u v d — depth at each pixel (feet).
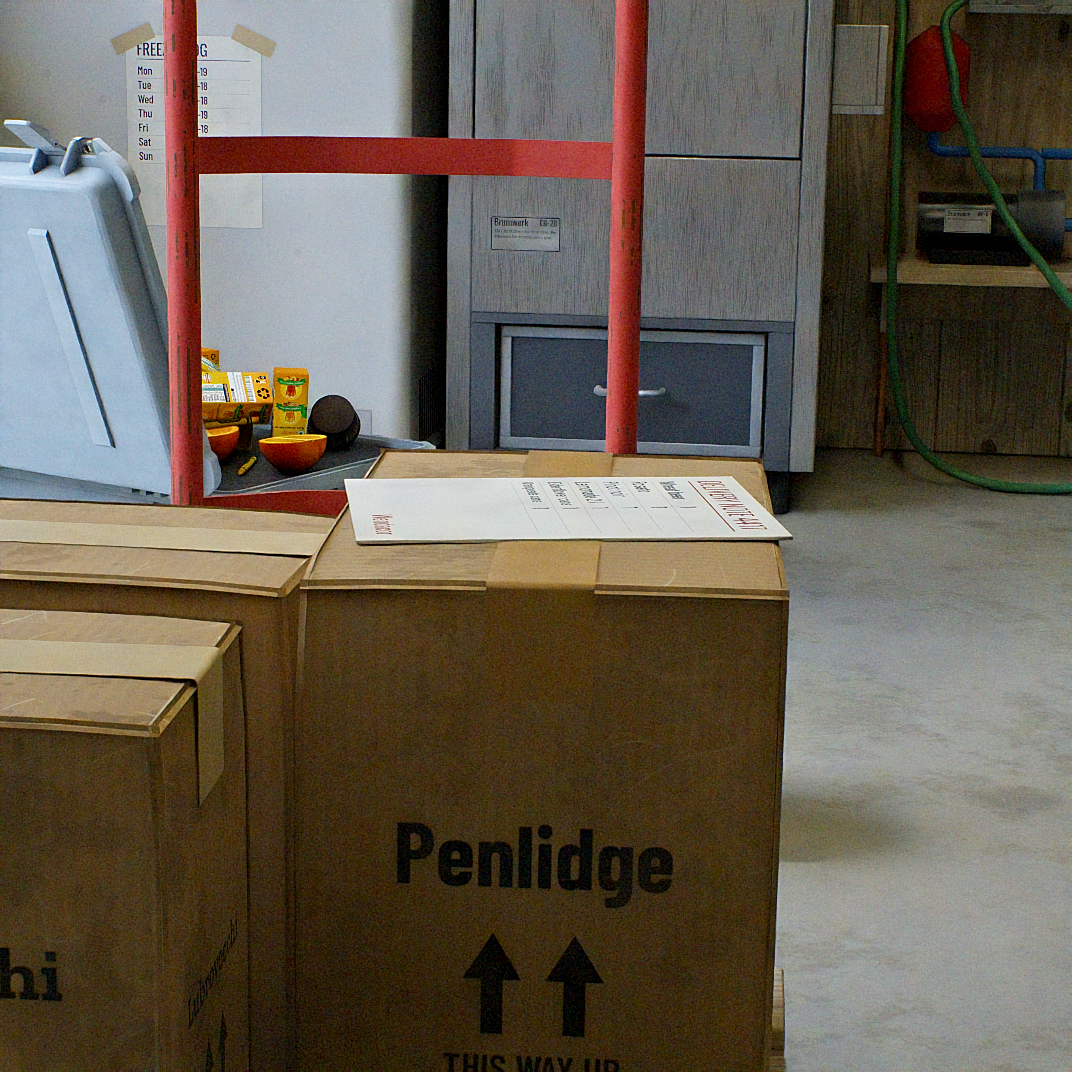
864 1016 5.464
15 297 8.273
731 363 10.697
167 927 2.991
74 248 7.967
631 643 3.404
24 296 8.243
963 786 7.110
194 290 5.881
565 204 10.579
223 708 3.317
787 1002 5.534
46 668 3.147
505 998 3.533
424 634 3.420
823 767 7.266
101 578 3.677
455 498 3.946
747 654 3.399
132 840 2.962
